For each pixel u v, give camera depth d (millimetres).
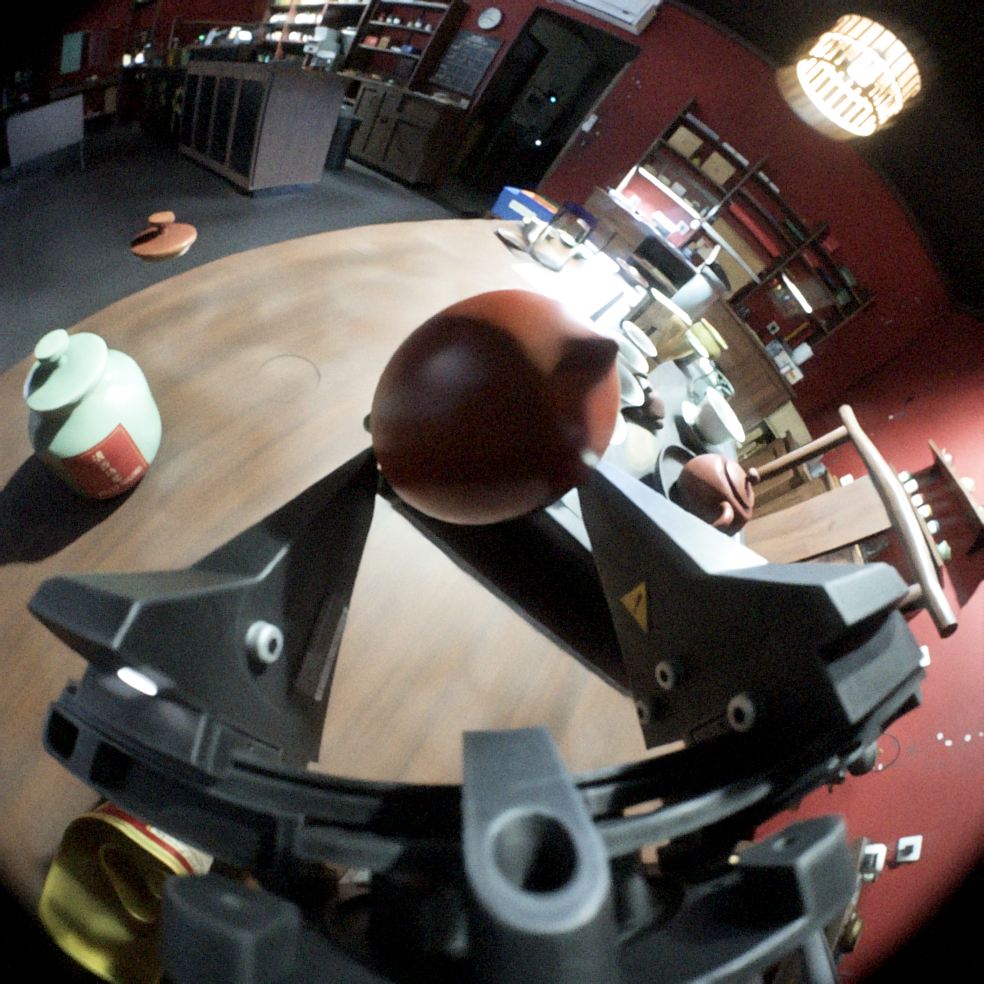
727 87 933
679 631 55
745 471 2015
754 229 1518
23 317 472
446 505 71
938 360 899
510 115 2535
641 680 66
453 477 63
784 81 646
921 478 899
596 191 1584
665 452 335
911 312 1066
